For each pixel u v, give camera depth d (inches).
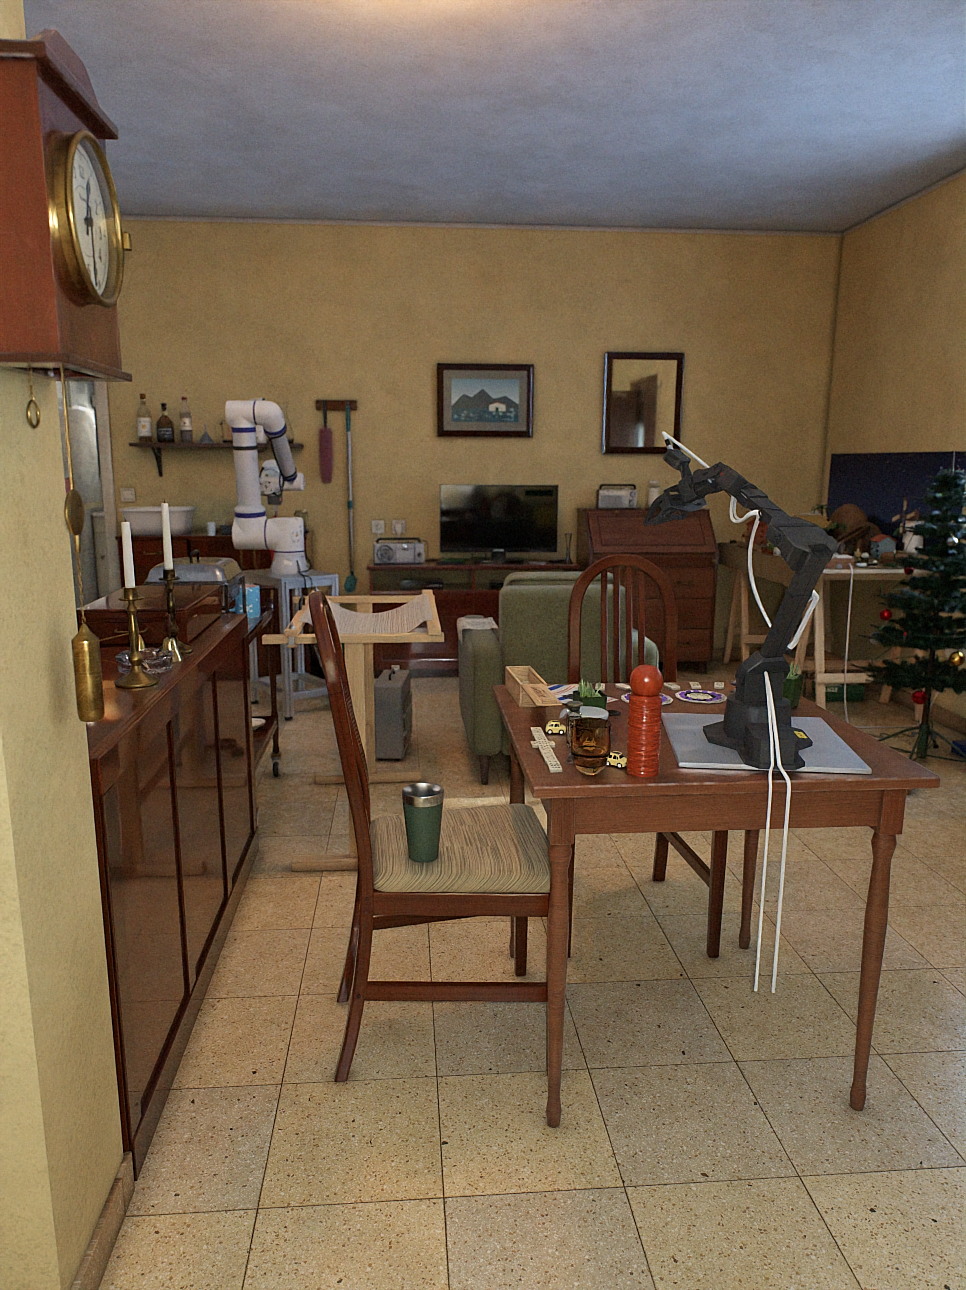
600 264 219.02
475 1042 82.09
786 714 71.38
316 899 108.80
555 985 68.85
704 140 159.09
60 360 42.95
